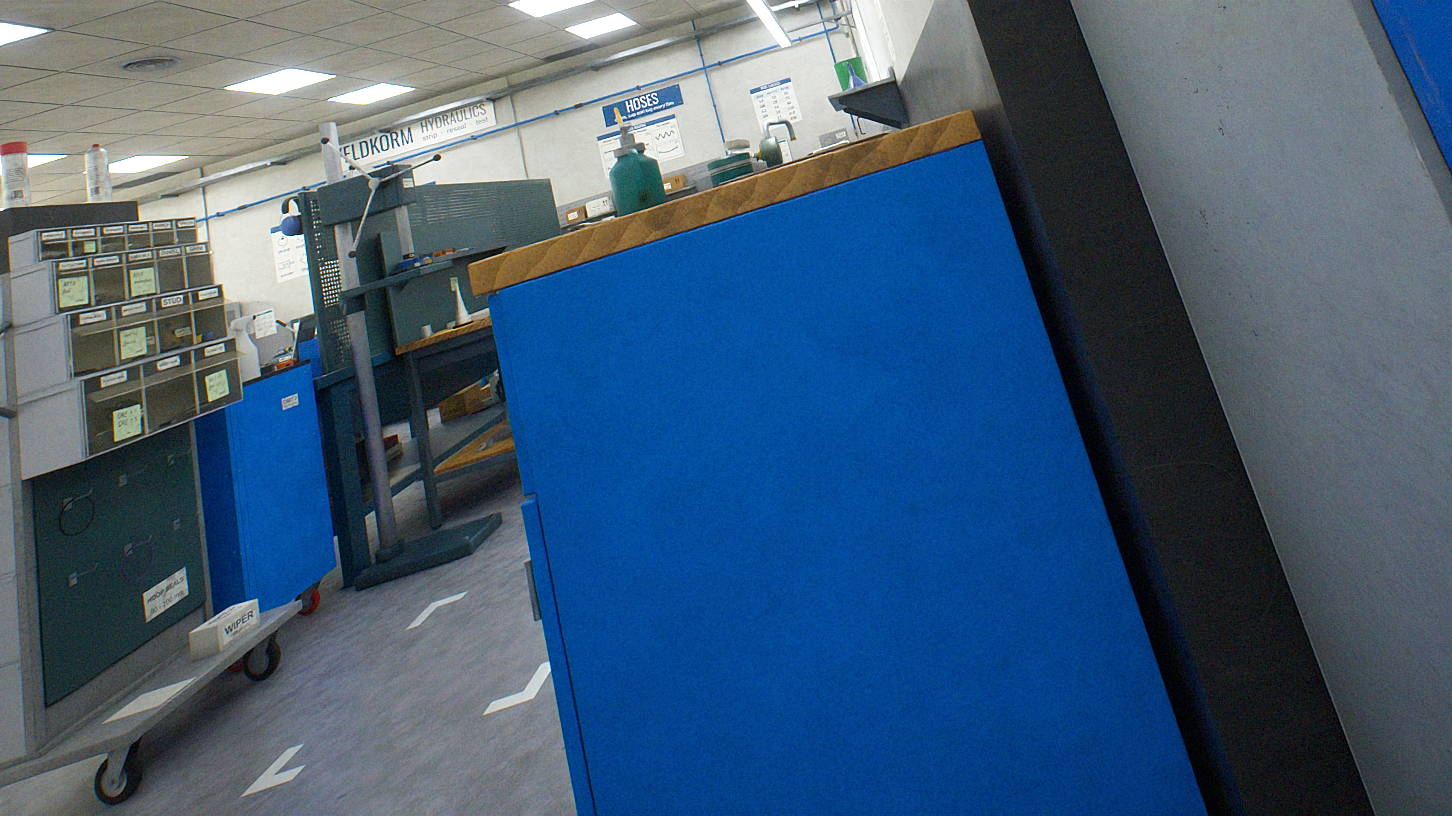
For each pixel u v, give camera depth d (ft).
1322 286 1.669
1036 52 2.774
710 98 27.620
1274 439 2.155
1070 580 2.668
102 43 15.504
